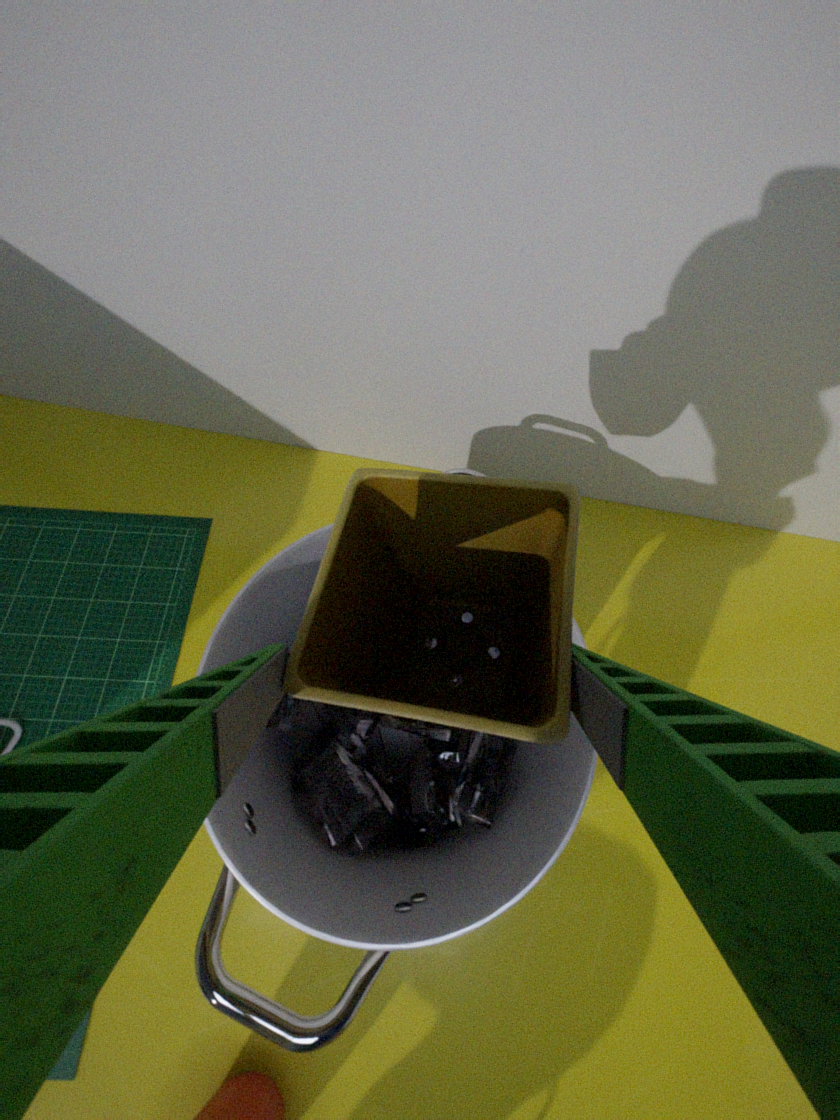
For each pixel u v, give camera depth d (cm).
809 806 6.4
